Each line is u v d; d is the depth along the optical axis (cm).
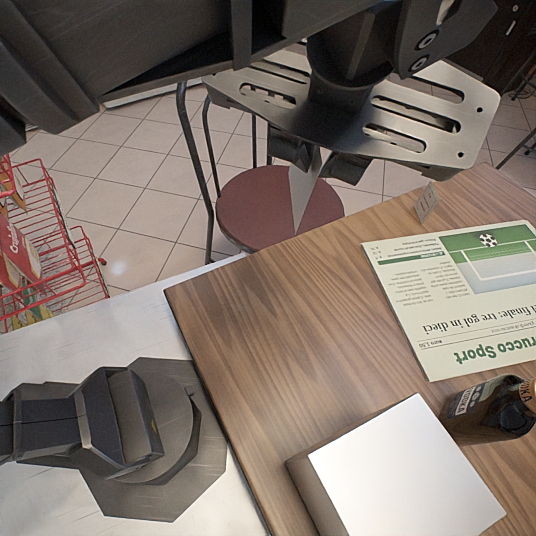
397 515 21.7
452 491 22.3
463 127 15.2
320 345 42.6
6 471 41.0
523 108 207.9
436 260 49.0
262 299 46.5
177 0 6.3
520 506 32.4
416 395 26.1
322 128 16.3
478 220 54.4
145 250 145.2
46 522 38.0
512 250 49.9
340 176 20.4
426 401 38.4
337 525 23.2
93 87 7.3
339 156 19.4
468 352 41.1
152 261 141.8
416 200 57.2
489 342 41.8
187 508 38.0
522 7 164.5
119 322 52.6
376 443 24.2
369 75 12.6
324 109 16.2
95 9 5.7
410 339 42.3
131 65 7.2
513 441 35.8
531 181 167.9
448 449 23.8
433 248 50.2
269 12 7.4
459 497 22.1
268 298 46.6
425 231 53.1
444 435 24.4
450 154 15.3
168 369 47.3
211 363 41.5
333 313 45.1
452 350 41.3
